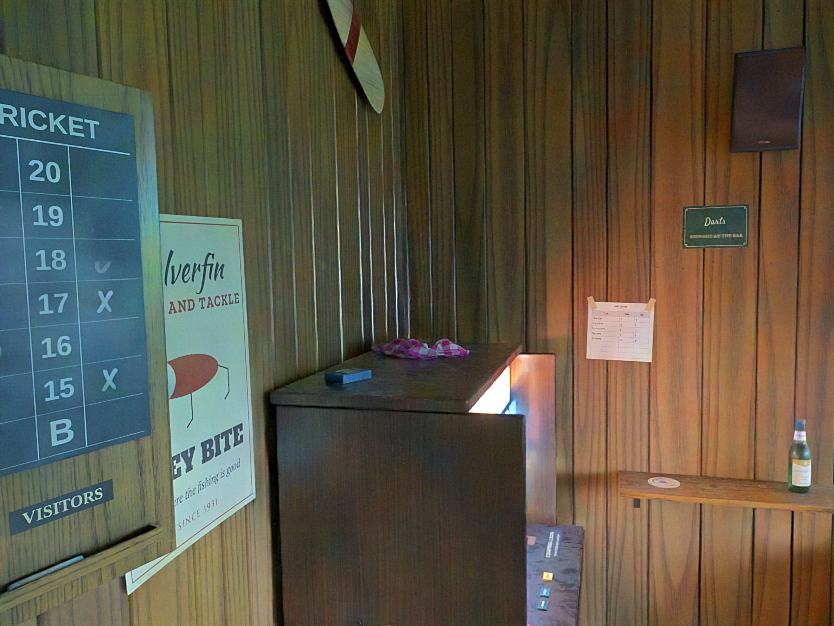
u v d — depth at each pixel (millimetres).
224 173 1265
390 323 2249
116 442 784
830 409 2023
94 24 942
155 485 837
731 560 2142
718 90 2042
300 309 1581
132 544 784
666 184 2107
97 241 758
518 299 2275
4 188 668
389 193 2238
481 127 2264
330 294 1755
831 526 2051
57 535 728
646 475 2160
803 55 1760
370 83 1947
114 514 788
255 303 1377
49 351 712
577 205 2192
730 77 2030
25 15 829
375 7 2100
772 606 2117
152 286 827
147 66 1051
